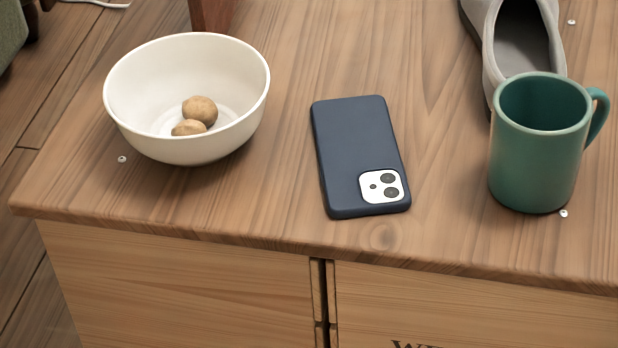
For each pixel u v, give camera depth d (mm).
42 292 1296
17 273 1323
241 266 844
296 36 992
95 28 1738
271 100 919
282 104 914
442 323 841
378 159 838
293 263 825
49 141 888
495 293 797
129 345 978
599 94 779
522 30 965
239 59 884
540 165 753
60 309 1274
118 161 864
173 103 903
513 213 800
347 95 920
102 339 980
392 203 799
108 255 874
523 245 774
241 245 805
